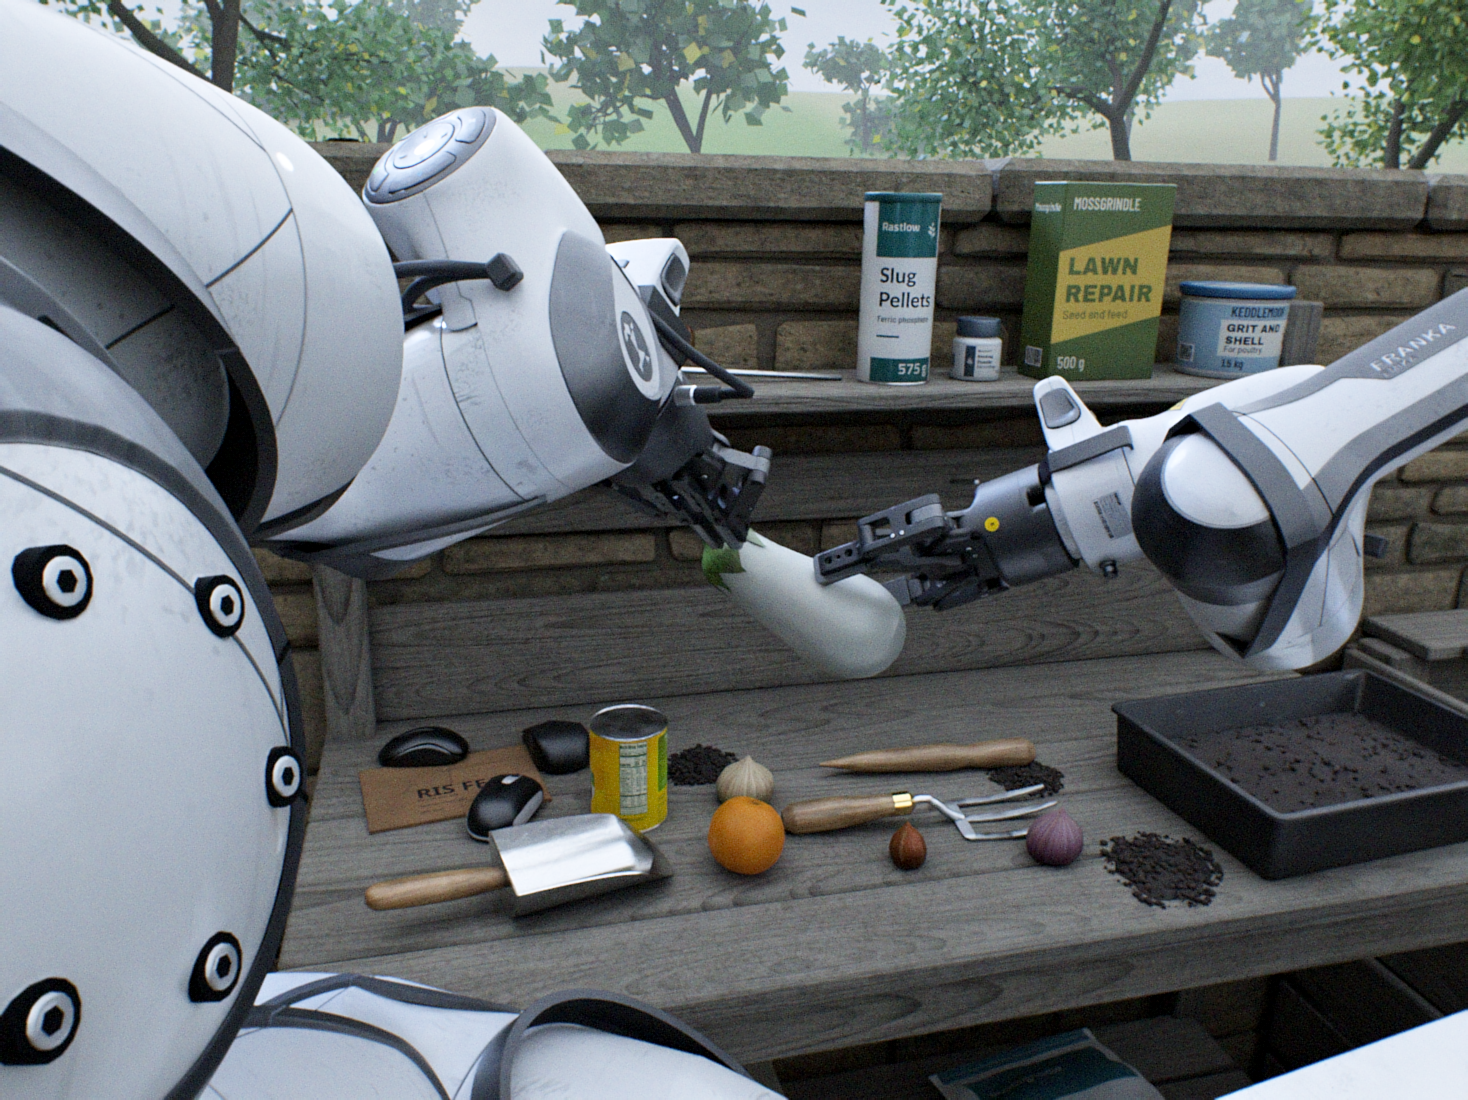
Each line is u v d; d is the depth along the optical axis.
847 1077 1.583
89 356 0.130
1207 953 1.018
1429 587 1.655
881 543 0.731
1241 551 0.549
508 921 0.945
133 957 0.100
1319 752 1.170
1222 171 1.355
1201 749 1.191
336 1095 0.247
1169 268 1.401
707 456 0.660
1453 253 1.491
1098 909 0.977
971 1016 0.970
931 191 1.269
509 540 1.294
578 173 1.171
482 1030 0.379
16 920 0.090
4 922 0.089
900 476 1.365
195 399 0.212
